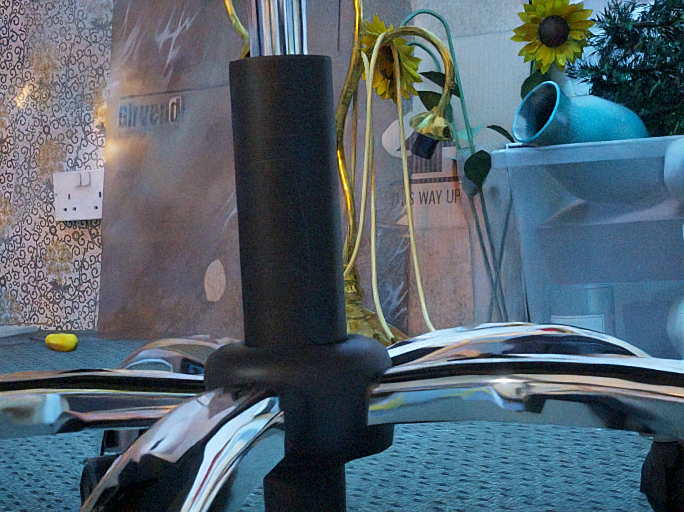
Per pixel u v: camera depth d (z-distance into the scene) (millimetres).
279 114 566
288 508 579
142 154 2201
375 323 1733
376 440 569
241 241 582
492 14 1846
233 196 2082
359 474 1000
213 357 582
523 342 670
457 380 539
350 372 559
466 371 539
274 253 569
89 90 2389
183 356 680
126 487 386
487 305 1809
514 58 1820
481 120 1840
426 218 1877
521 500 886
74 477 1051
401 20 1931
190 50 2161
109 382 569
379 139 1934
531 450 1055
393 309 1894
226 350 577
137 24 2235
